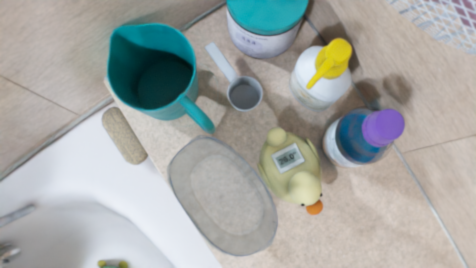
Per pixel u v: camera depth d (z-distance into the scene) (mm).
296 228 610
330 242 608
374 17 457
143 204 699
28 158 703
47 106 588
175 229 695
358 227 610
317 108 597
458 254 605
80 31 469
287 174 578
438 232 610
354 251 607
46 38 435
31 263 952
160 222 696
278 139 578
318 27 624
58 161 704
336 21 554
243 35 557
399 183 617
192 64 574
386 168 619
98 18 468
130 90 588
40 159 705
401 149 608
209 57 633
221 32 637
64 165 704
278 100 627
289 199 583
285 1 517
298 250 607
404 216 612
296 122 624
